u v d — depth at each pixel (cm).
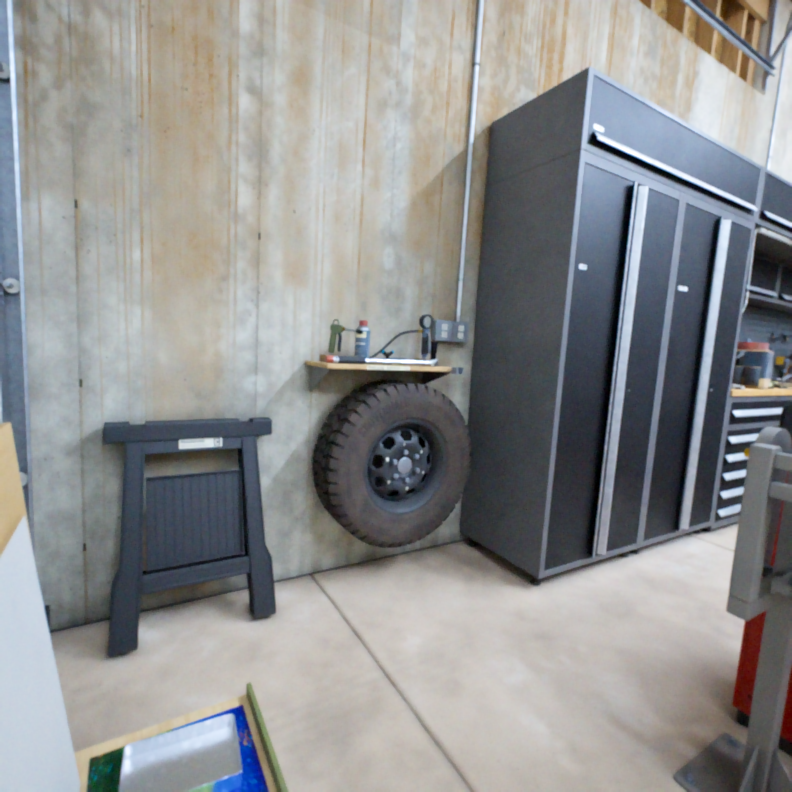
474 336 248.4
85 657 152.2
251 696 111.9
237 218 178.7
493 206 233.3
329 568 220.4
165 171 164.2
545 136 204.0
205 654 156.7
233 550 175.2
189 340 175.4
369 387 203.4
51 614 163.8
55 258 151.4
